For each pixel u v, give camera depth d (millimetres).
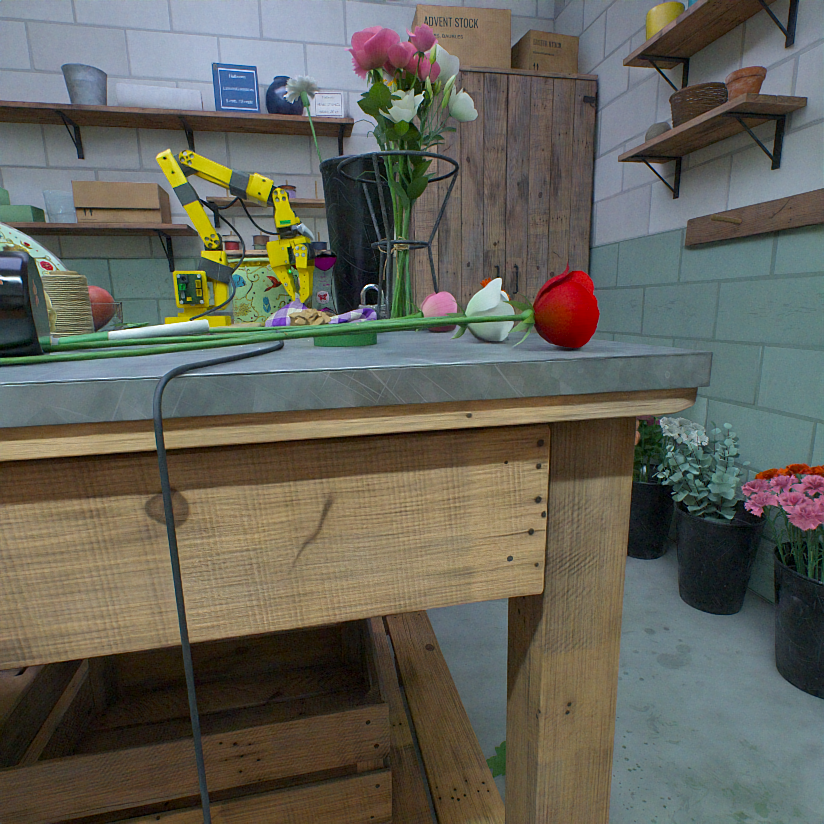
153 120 2304
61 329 668
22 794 602
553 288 380
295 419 315
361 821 708
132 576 330
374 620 1200
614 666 440
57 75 2313
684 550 1583
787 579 1228
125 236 2492
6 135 2318
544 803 454
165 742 628
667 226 1965
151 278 2551
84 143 2384
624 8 2138
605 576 420
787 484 1207
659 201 2000
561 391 343
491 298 462
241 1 2401
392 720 908
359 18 2514
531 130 2300
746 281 1632
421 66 731
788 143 1464
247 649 1000
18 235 797
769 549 1609
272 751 659
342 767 807
